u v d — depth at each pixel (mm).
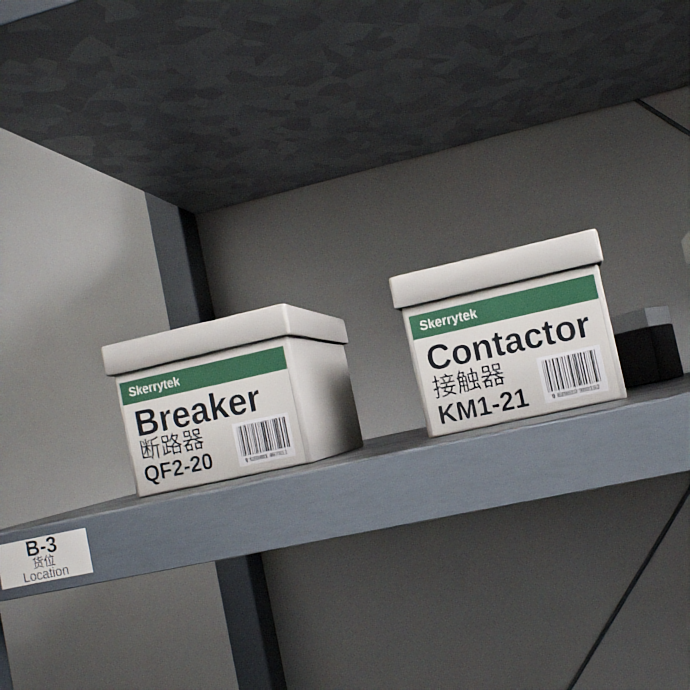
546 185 850
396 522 407
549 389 472
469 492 401
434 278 482
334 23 538
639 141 835
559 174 848
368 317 878
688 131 815
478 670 849
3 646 483
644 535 825
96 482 926
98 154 672
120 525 432
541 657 839
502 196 857
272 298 897
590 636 831
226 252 907
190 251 863
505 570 847
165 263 860
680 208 827
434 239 868
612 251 837
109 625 919
